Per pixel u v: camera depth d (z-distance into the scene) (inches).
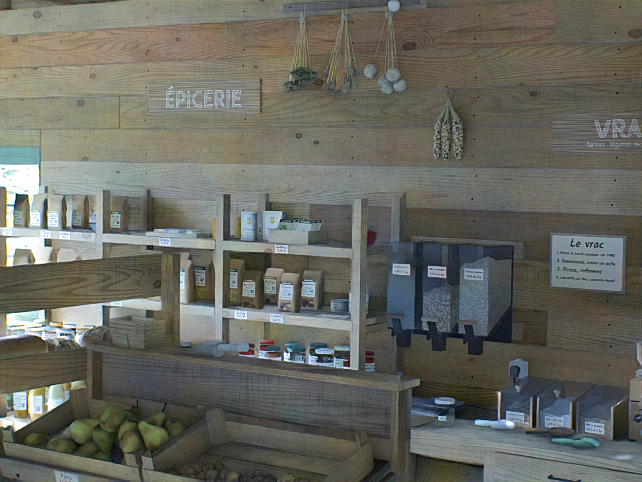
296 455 129.14
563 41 201.31
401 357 220.06
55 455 132.47
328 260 228.78
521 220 206.91
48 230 248.03
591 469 177.10
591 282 199.93
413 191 218.15
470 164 211.63
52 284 148.77
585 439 182.14
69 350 148.79
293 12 230.68
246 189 237.01
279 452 130.35
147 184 252.62
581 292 201.57
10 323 275.07
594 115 198.17
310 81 225.45
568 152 200.89
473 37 210.33
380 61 220.65
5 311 142.99
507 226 208.38
